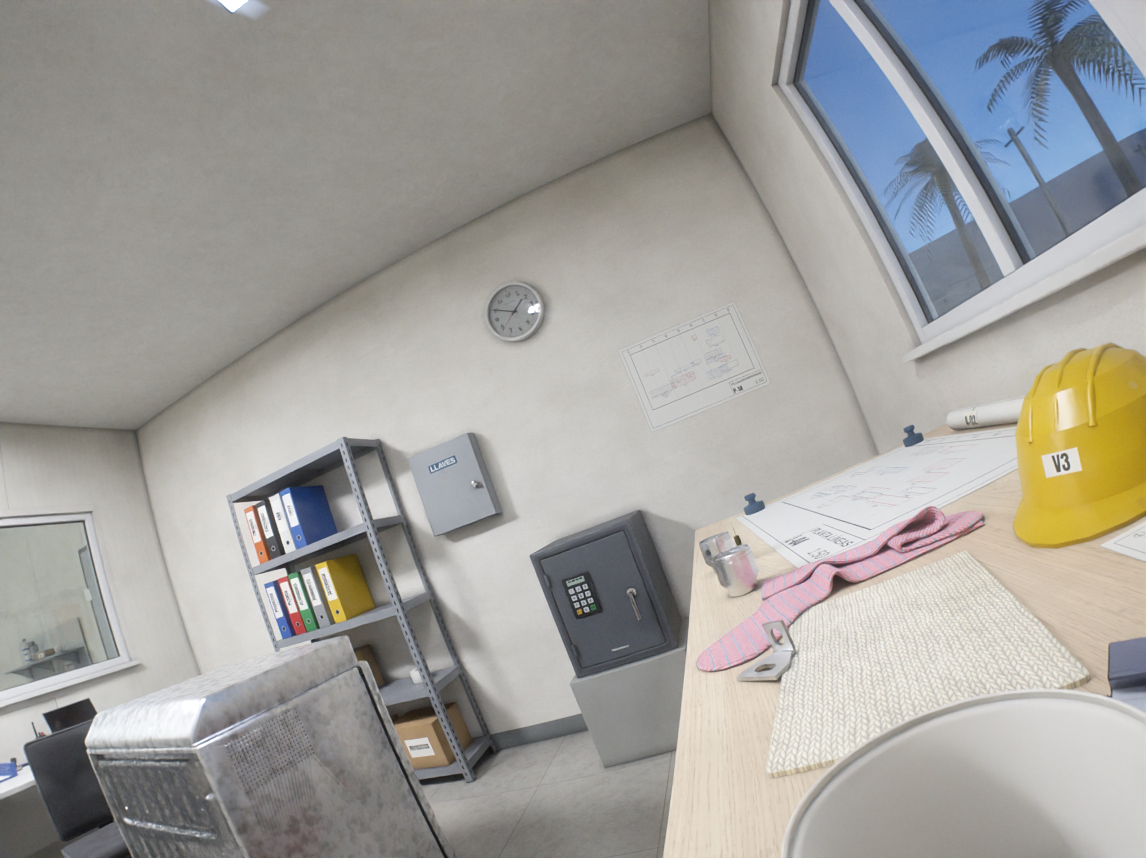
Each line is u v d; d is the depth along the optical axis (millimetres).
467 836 1841
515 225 2817
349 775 1246
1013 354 1036
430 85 1821
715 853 241
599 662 2168
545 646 2662
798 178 1914
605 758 2105
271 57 1402
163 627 3115
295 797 1076
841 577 589
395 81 1734
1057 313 831
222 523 3210
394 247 2836
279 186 1999
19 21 849
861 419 2363
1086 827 88
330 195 2202
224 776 950
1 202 1294
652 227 2643
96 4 940
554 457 2702
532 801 1999
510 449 2757
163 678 2939
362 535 2932
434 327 2895
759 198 2521
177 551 3318
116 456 3250
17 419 2525
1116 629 236
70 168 1360
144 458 3447
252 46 1329
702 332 2560
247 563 2733
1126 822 76
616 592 2168
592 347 2685
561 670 2636
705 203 2585
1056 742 99
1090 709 92
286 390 3120
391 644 2868
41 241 1554
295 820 1042
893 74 1038
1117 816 79
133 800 1084
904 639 380
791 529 1041
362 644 2913
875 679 344
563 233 2751
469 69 1813
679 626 2340
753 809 267
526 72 1932
